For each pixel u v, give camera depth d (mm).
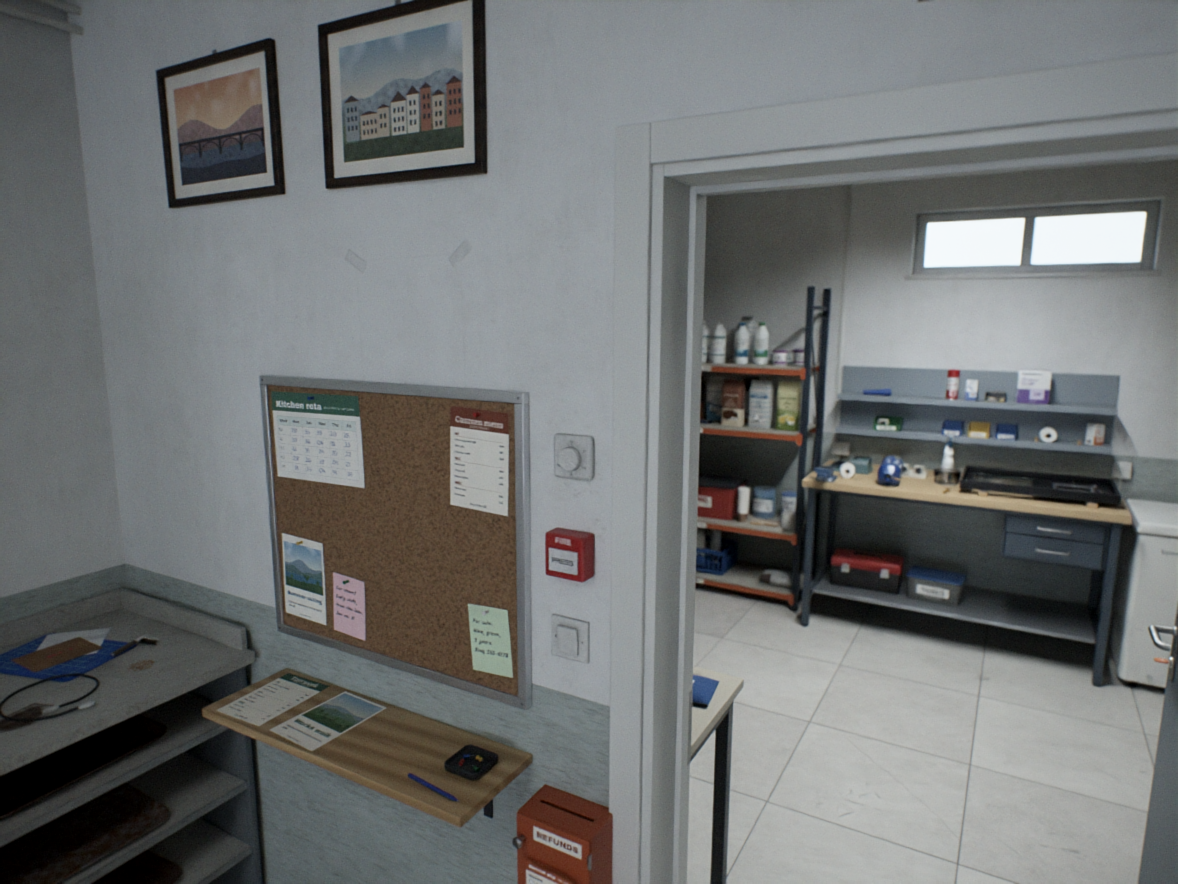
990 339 4385
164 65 1868
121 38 1938
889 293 4621
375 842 1898
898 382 4656
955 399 4412
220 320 1904
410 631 1701
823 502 5011
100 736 1932
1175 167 3858
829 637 4343
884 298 4639
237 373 1901
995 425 4425
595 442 1404
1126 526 3988
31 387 2044
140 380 2121
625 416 1349
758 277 5009
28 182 1996
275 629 1977
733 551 5187
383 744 1624
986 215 4412
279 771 2060
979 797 2907
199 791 2035
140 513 2221
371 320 1644
